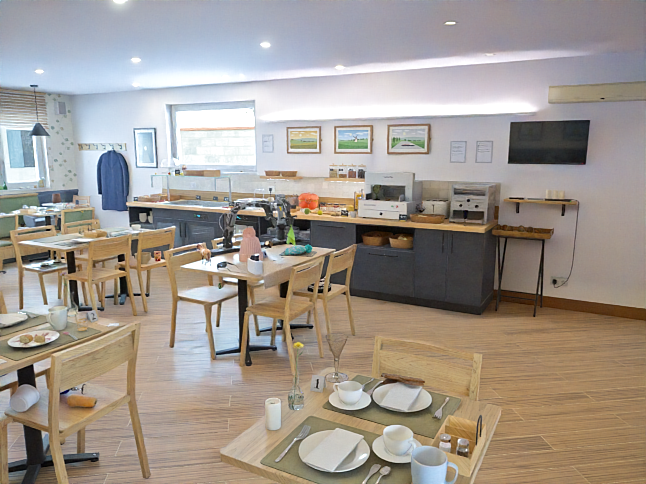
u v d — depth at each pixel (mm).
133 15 3412
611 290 5064
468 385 2062
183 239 6849
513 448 2836
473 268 5014
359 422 1689
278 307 3860
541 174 5200
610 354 4139
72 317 2739
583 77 4881
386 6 3190
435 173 5728
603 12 3324
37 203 8113
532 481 2554
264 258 4224
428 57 4957
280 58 5021
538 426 3062
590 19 3503
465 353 2067
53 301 5561
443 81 5520
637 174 4798
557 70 4977
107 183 8242
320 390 1897
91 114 8321
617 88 4593
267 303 3960
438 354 4135
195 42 4273
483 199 5057
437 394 1875
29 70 5807
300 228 6632
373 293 5651
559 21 3559
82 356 2169
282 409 1773
